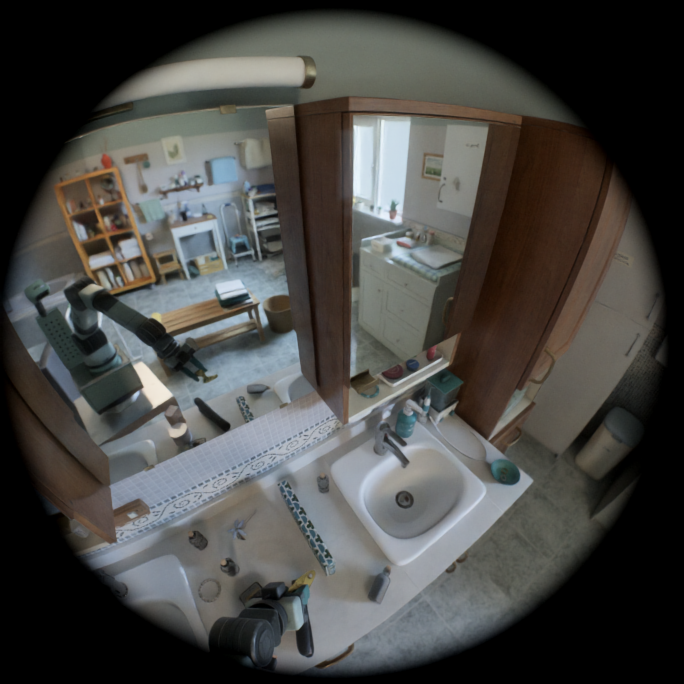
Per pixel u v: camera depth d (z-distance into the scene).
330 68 0.447
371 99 0.352
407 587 0.734
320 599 0.719
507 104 0.697
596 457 1.662
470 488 0.934
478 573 1.390
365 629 0.657
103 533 0.511
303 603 0.487
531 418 1.946
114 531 0.555
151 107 0.352
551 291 0.731
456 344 0.906
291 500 0.825
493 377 0.999
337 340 0.622
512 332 0.877
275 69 0.314
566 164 0.582
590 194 0.565
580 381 1.566
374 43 0.454
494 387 1.010
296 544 0.836
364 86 0.494
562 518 1.559
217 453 0.784
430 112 0.407
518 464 1.876
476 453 1.054
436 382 1.089
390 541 0.820
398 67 0.503
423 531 0.901
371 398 0.834
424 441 1.086
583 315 0.933
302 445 0.994
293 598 0.441
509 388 0.955
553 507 1.622
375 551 0.815
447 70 0.556
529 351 0.847
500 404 1.011
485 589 1.322
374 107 0.360
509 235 0.776
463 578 1.379
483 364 1.019
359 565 0.786
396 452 0.951
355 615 0.686
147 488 0.708
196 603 0.698
